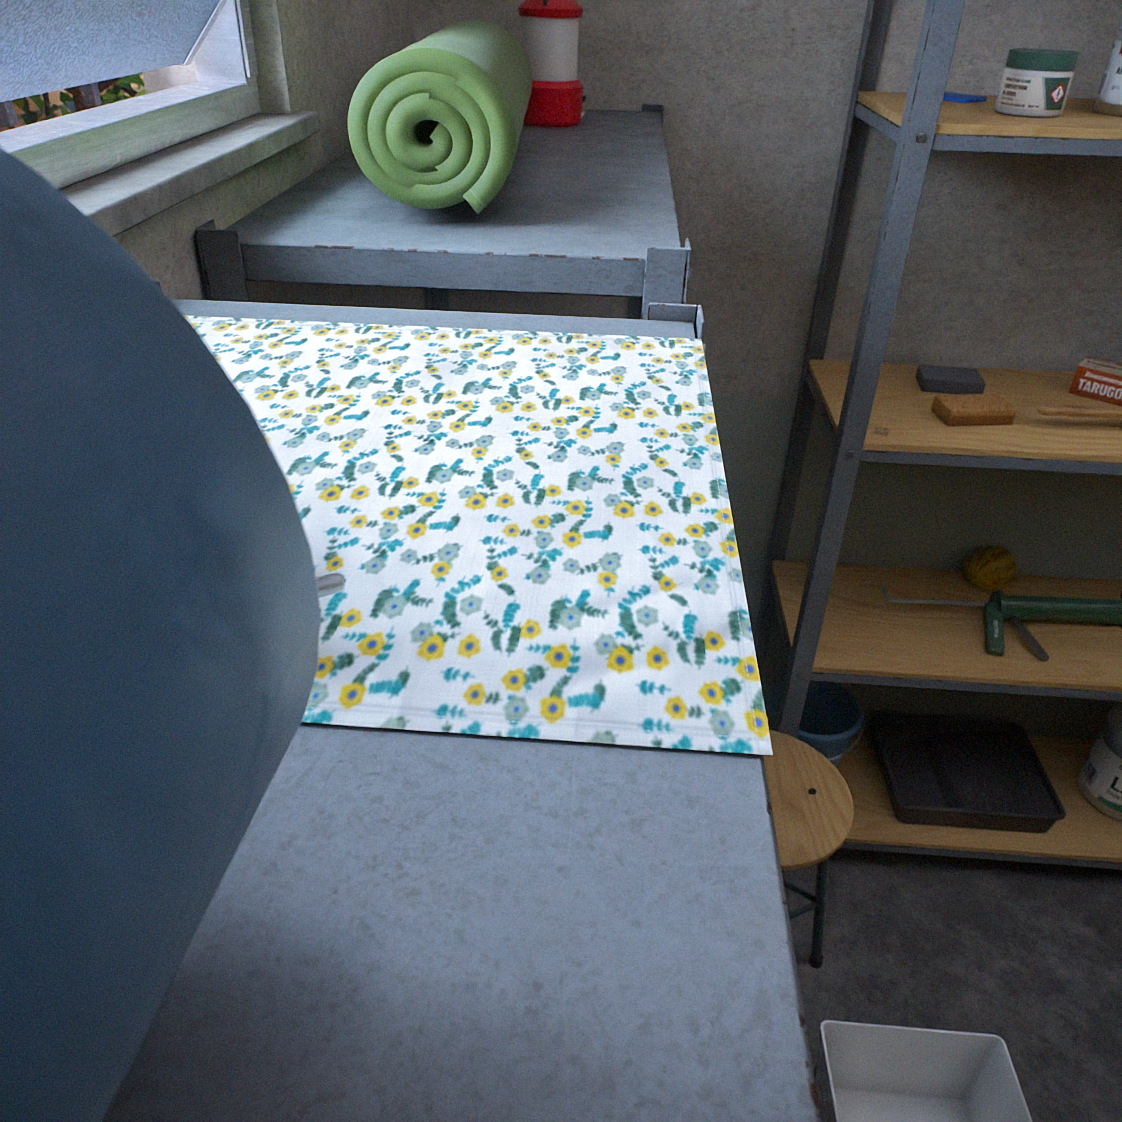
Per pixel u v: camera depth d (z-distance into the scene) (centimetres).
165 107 74.5
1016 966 173.1
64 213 13.4
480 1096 18.5
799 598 179.7
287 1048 19.3
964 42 139.3
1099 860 183.4
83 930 10.3
